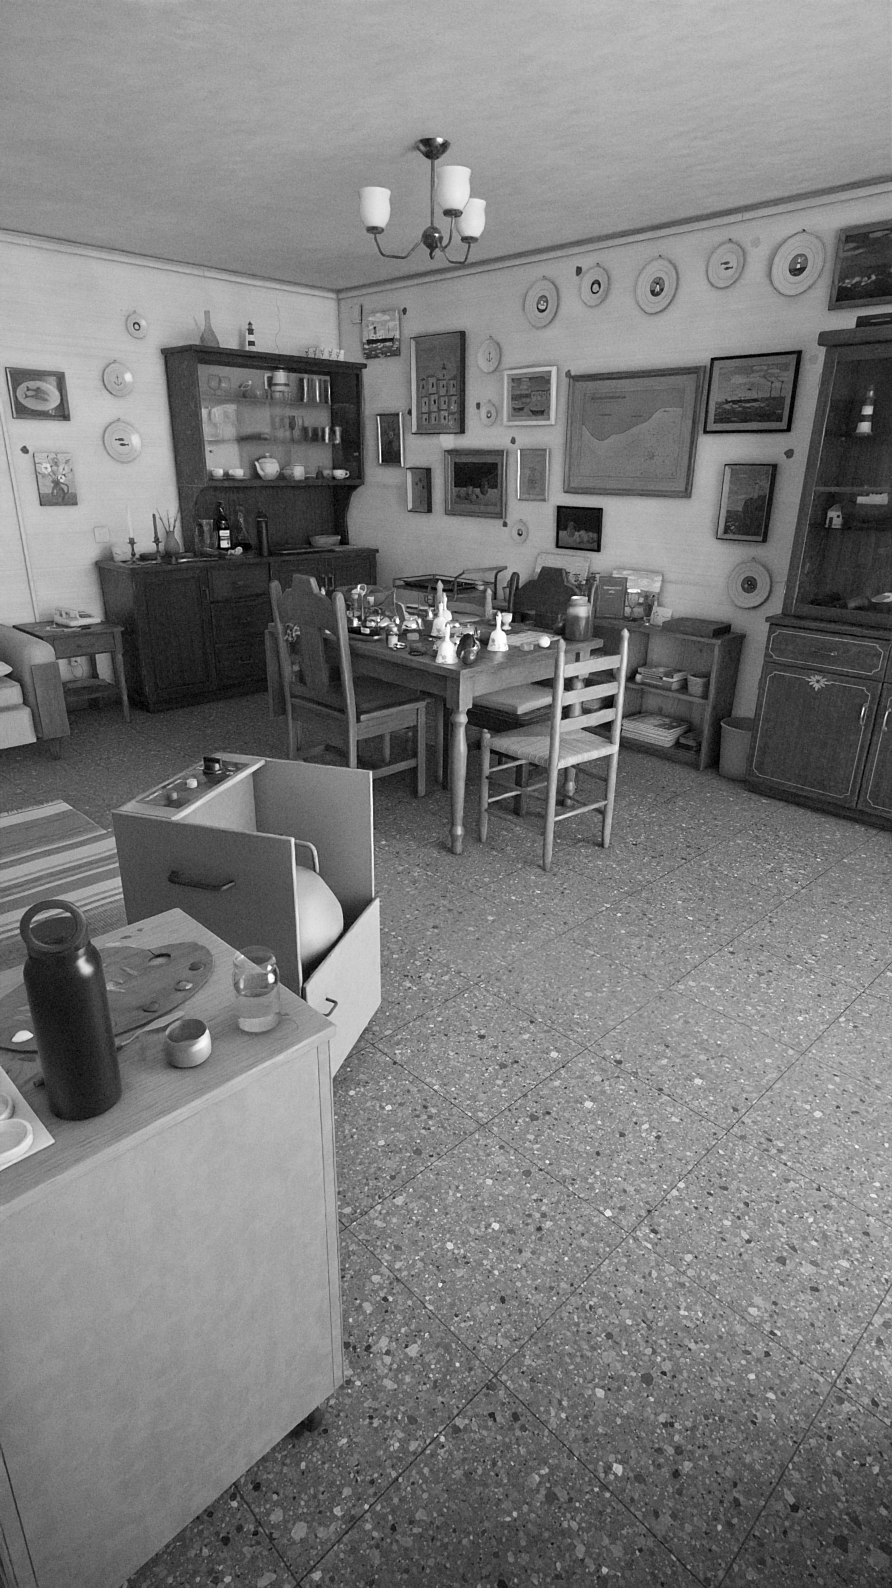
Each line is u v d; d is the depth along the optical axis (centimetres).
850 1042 224.1
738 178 328.4
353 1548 119.4
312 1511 123.5
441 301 494.8
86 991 86.5
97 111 273.3
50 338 445.8
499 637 322.2
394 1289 155.9
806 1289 157.2
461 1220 170.1
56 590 482.5
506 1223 169.6
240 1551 119.0
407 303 513.8
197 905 177.1
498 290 464.7
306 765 204.5
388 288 519.5
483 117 272.6
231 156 311.0
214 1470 115.5
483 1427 134.2
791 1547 120.4
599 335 428.2
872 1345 147.6
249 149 303.7
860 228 333.9
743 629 412.5
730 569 409.6
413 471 542.0
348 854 210.0
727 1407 137.6
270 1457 129.9
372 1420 135.0
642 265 403.3
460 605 410.4
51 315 443.3
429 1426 134.2
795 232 353.4
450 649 301.7
